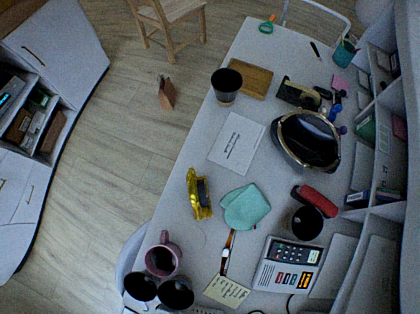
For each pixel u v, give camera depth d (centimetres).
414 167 24.4
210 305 45.2
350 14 196.3
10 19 63.8
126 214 125.3
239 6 184.8
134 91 151.9
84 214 124.4
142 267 48.3
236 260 49.1
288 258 44.8
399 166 39.6
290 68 66.2
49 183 127.9
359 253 33.9
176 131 141.6
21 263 107.2
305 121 52.0
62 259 112.4
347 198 51.1
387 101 42.4
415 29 33.3
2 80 75.5
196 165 56.5
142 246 50.1
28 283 105.4
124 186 130.7
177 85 152.6
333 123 60.1
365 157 55.1
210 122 60.1
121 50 166.6
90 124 144.3
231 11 181.3
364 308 28.9
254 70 64.7
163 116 145.0
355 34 181.8
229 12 180.7
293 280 43.4
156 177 132.5
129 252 56.8
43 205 122.6
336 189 54.0
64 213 123.8
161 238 43.5
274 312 43.7
